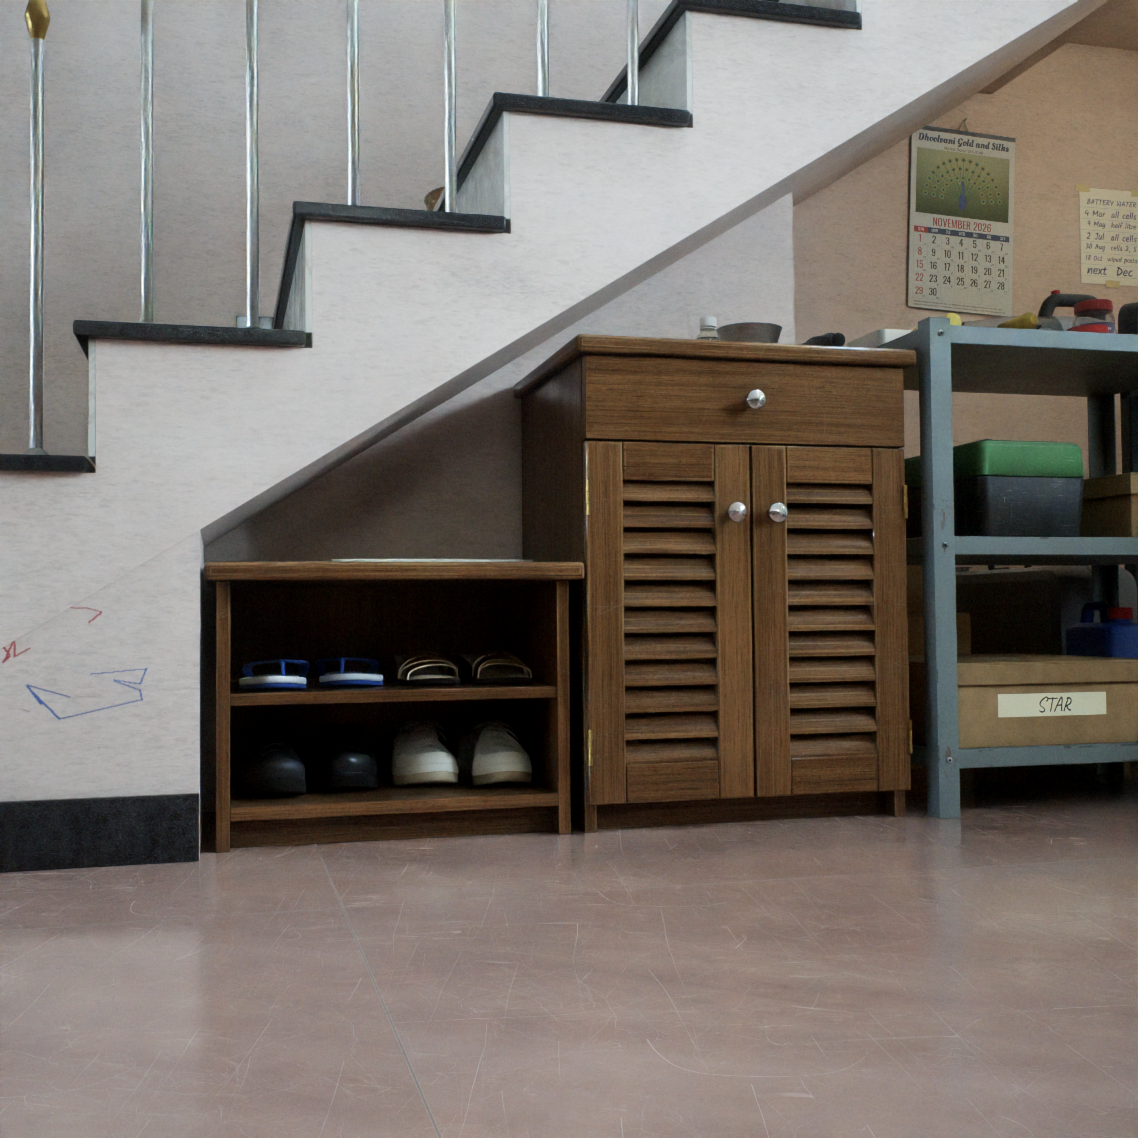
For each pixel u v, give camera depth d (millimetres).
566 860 1629
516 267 1792
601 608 1829
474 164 2000
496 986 1076
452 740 2163
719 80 1880
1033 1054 901
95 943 1235
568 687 1834
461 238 1774
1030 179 3221
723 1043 928
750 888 1453
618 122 1838
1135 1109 801
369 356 1735
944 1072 867
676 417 1869
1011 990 1054
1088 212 3257
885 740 1934
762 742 1883
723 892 1433
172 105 2703
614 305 2278
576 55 2932
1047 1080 851
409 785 1921
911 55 1962
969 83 2477
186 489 1669
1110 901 1375
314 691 1758
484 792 1836
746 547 1889
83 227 2649
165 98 2700
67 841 1608
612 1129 775
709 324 2243
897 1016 987
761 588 1893
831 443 1930
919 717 2028
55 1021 996
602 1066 883
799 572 1913
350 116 1779
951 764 1943
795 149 1907
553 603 1852
